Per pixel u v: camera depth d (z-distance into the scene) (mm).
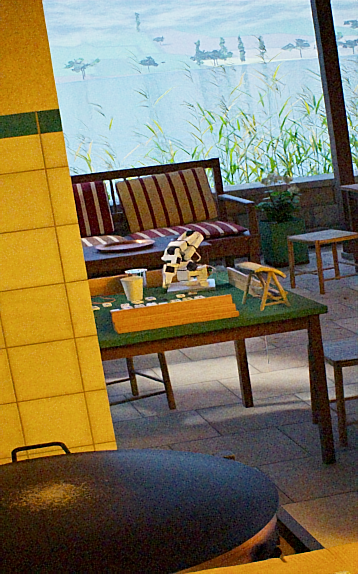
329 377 5184
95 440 2834
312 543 1923
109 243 6898
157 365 5705
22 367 2757
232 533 1824
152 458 2182
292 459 4179
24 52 2605
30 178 2669
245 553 1817
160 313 3919
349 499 3741
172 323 3872
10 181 2660
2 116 2625
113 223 7803
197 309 3913
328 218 8625
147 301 4321
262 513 1900
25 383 2766
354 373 5205
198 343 3883
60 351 2769
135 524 1847
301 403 4843
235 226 7627
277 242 7939
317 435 4414
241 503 1930
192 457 2200
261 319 3887
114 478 2062
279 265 7977
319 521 3588
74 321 2761
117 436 4656
